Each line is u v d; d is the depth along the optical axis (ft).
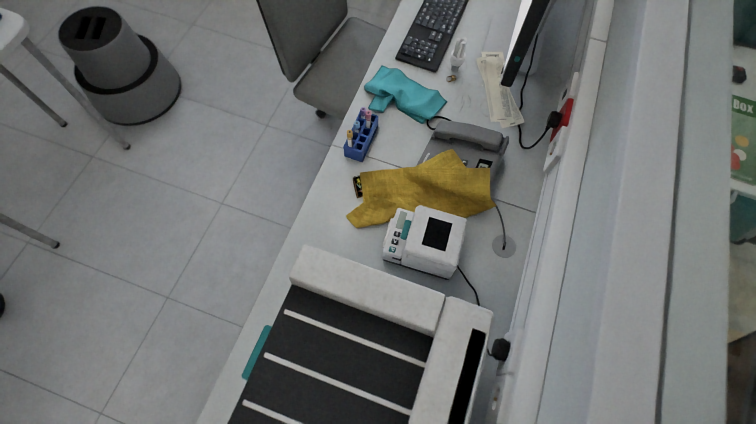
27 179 6.331
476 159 3.614
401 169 3.742
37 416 5.074
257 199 6.313
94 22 5.890
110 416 5.097
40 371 5.274
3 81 7.041
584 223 2.555
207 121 6.845
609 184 2.370
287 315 2.542
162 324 5.546
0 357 5.326
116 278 5.772
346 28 5.730
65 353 5.367
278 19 4.482
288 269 3.375
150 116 6.722
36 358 5.334
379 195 3.634
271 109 6.979
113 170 6.435
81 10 5.972
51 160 6.472
